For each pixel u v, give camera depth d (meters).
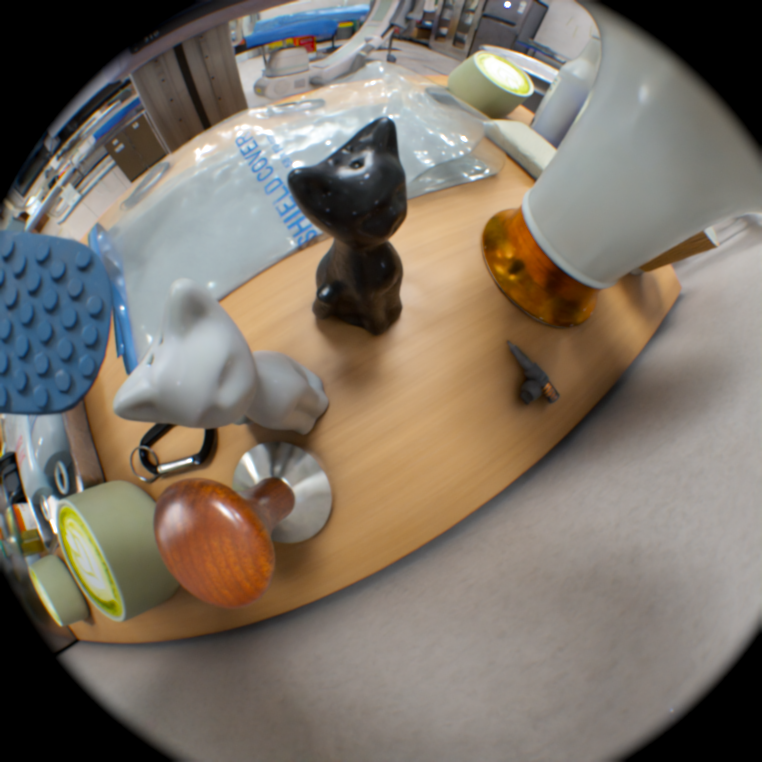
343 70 1.093
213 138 0.177
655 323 0.194
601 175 0.071
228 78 0.182
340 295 0.126
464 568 0.115
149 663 0.067
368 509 0.147
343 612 0.122
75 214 0.574
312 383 0.143
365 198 0.061
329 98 0.199
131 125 0.422
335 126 0.188
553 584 0.072
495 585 0.091
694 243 0.104
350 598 0.135
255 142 0.178
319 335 0.158
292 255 0.163
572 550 0.081
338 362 0.157
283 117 0.187
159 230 0.156
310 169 0.051
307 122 0.187
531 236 0.137
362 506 0.147
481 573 0.104
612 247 0.097
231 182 0.168
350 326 0.160
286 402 0.100
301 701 0.054
